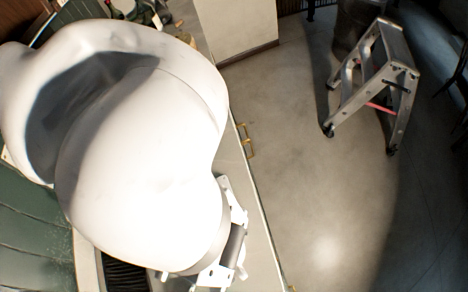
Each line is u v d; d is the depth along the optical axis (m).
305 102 1.489
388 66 0.623
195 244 0.088
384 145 1.138
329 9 1.924
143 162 0.059
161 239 0.066
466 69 0.846
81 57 0.086
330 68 1.555
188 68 0.090
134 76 0.081
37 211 0.292
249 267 0.349
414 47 1.345
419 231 0.767
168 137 0.070
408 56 0.583
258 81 1.704
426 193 0.842
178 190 0.073
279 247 1.120
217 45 1.673
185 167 0.077
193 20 0.791
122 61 0.095
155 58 0.087
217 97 0.101
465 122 0.710
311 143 1.340
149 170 0.061
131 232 0.055
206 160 0.095
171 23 0.847
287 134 1.424
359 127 1.265
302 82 1.574
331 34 1.729
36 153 0.065
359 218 1.020
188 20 0.806
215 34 1.569
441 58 1.131
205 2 1.291
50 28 0.423
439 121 0.960
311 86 1.533
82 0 0.645
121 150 0.055
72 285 0.307
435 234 0.670
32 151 0.062
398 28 0.666
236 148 0.468
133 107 0.064
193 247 0.088
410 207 0.877
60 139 0.080
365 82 0.842
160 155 0.065
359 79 1.423
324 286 0.918
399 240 0.828
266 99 1.602
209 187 0.101
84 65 0.089
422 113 1.075
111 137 0.055
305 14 1.969
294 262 1.051
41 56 0.066
